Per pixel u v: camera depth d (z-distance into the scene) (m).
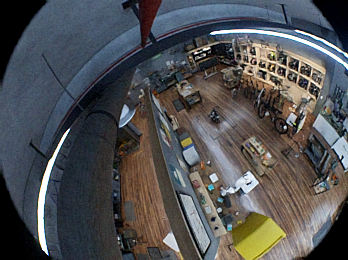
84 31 0.355
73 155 0.288
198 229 0.846
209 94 5.808
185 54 7.416
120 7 0.363
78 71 1.074
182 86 5.712
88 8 0.158
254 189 2.213
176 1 0.653
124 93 1.029
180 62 7.716
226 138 3.709
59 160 2.073
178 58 7.501
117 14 0.447
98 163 0.347
